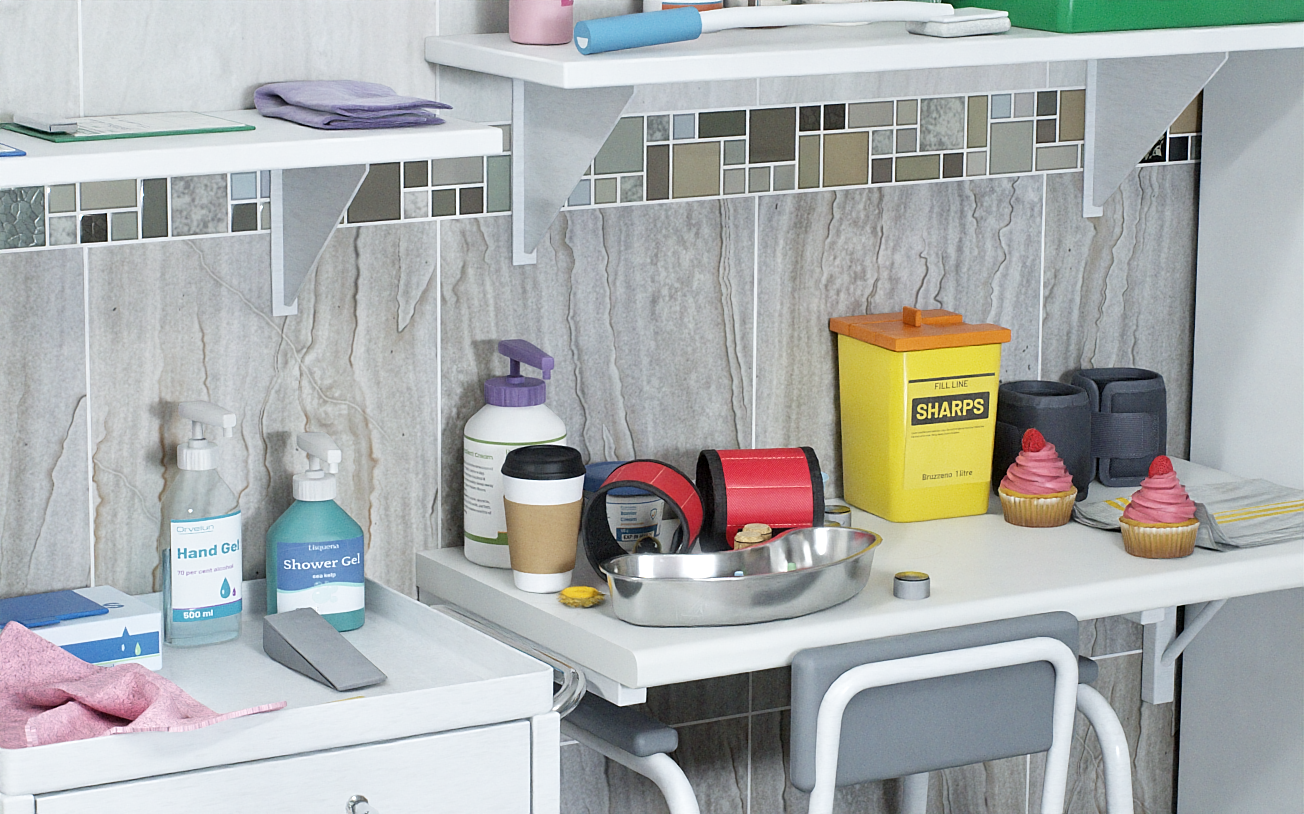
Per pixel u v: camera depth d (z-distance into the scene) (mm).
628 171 2951
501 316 2913
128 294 2744
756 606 2678
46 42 2676
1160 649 3301
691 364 3014
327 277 2827
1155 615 2886
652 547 2882
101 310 2735
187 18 2730
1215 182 3219
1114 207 3214
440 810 2532
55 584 2753
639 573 2727
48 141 2562
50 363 2721
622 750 2730
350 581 2766
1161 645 3301
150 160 2518
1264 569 2898
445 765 2528
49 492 2738
